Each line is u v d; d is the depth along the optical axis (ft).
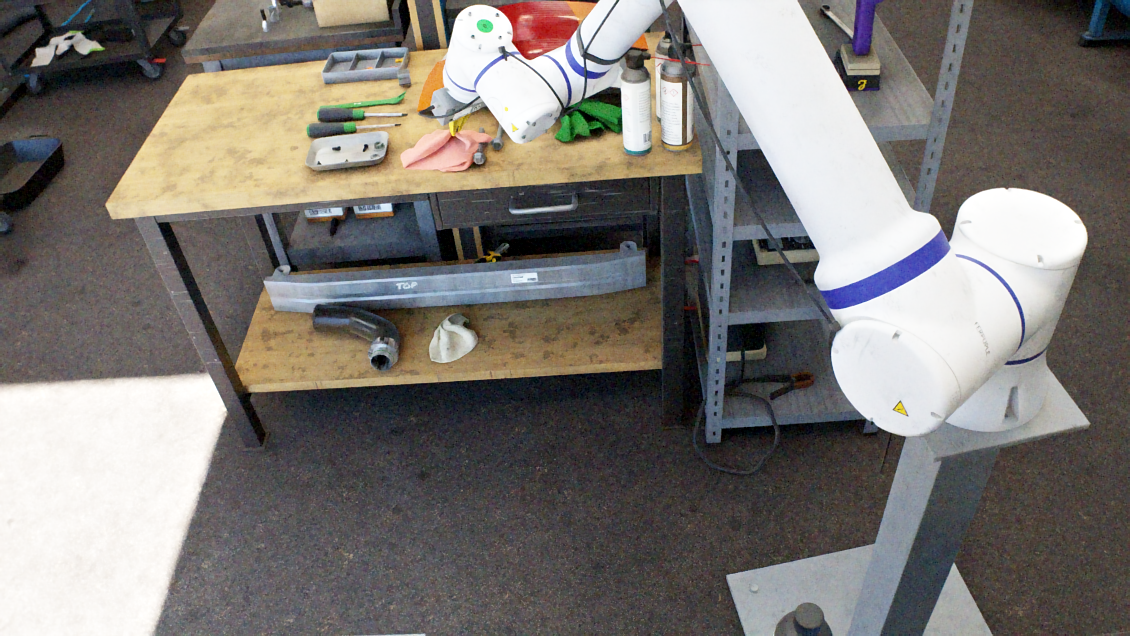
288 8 7.851
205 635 6.585
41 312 9.673
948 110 5.414
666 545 6.884
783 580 6.525
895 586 5.116
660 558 6.803
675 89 5.555
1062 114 10.958
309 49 7.433
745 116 3.387
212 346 7.070
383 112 6.589
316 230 9.225
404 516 7.282
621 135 6.069
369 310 8.217
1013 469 7.100
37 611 6.815
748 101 3.309
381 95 6.791
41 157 12.181
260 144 6.407
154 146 6.544
